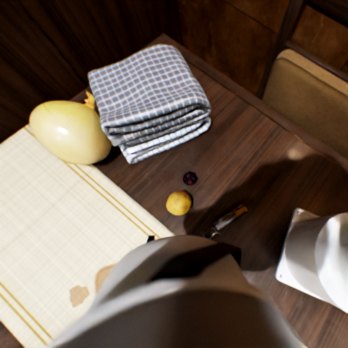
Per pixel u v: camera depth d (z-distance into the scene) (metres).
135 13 0.628
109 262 0.222
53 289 0.210
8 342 0.194
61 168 0.252
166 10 0.709
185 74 0.230
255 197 0.261
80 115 0.195
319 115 0.340
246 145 0.285
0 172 0.243
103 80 0.228
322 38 0.511
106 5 0.550
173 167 0.265
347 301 0.159
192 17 0.734
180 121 0.231
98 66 0.639
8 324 0.197
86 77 0.631
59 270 0.216
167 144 0.266
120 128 0.201
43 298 0.207
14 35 0.444
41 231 0.227
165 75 0.227
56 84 0.574
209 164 0.271
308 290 0.212
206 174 0.266
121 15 0.598
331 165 0.285
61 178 0.248
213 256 0.054
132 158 0.248
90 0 0.514
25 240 0.223
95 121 0.211
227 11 0.625
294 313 0.222
